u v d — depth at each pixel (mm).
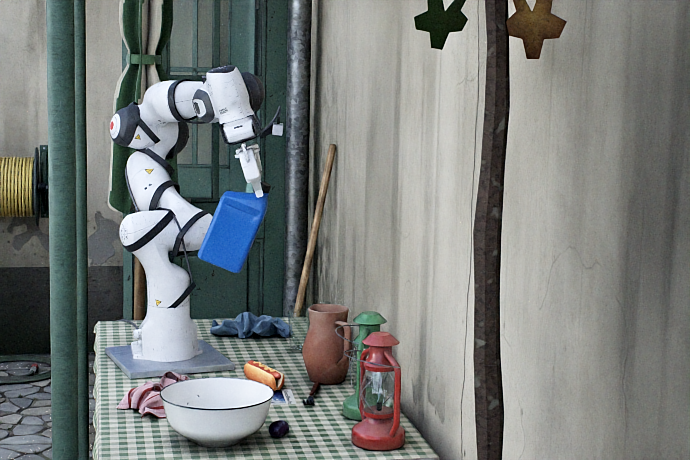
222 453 2568
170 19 4094
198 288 4620
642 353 1711
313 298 4325
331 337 3071
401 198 3064
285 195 4225
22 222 6156
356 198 3597
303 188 4199
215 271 4634
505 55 1944
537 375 2121
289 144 4178
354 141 3620
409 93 2978
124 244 3176
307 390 3044
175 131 3382
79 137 3829
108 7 6081
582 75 1915
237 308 4688
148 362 3207
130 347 3357
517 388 2223
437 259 2742
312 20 4310
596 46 1861
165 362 3211
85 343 3933
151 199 3268
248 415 2552
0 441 4923
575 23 1942
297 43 4119
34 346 6260
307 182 4213
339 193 3850
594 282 1875
